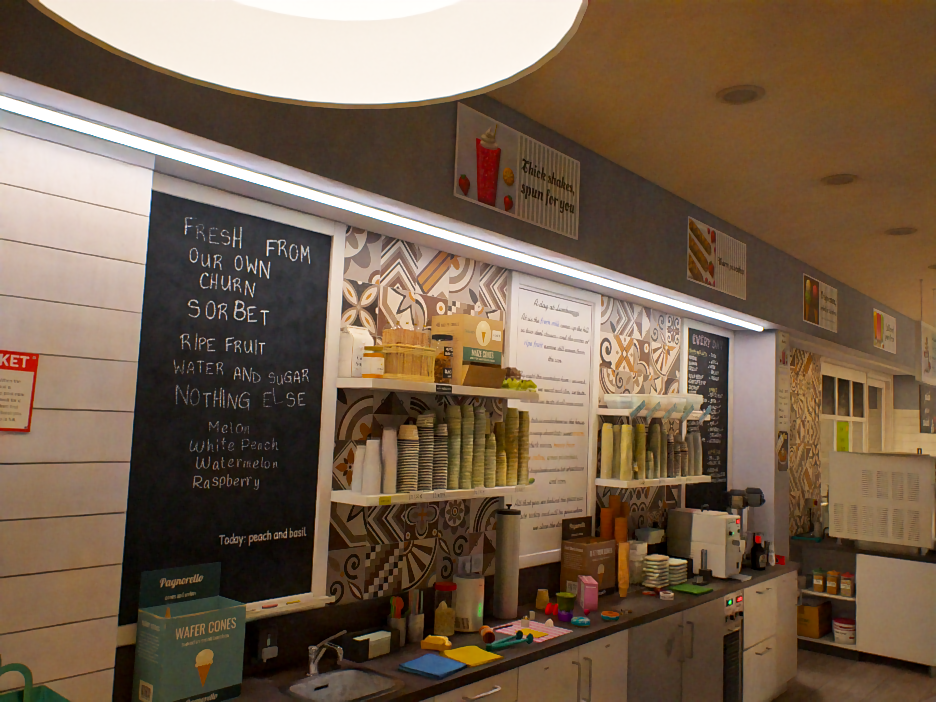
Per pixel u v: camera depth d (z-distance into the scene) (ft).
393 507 11.292
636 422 16.690
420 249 11.848
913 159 12.632
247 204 9.482
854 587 22.454
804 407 24.822
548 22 1.507
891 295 24.997
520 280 13.581
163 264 8.706
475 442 11.697
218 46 1.727
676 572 15.627
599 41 9.149
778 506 19.709
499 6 1.598
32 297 7.189
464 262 12.606
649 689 13.169
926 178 13.535
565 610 12.419
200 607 8.845
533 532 13.768
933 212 15.568
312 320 10.240
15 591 7.020
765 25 8.636
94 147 7.629
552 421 14.290
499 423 12.721
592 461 15.180
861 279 22.606
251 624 9.402
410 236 11.301
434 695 9.248
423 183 9.803
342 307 10.670
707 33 8.863
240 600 9.331
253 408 9.533
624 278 13.883
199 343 9.012
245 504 9.416
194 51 1.705
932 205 15.100
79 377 7.487
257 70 1.777
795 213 16.037
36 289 7.216
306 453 10.114
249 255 9.545
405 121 9.590
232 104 7.768
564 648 11.297
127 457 7.818
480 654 10.460
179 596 8.653
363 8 1.738
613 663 12.459
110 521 7.675
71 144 7.466
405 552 11.451
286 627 9.779
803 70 9.675
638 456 15.466
